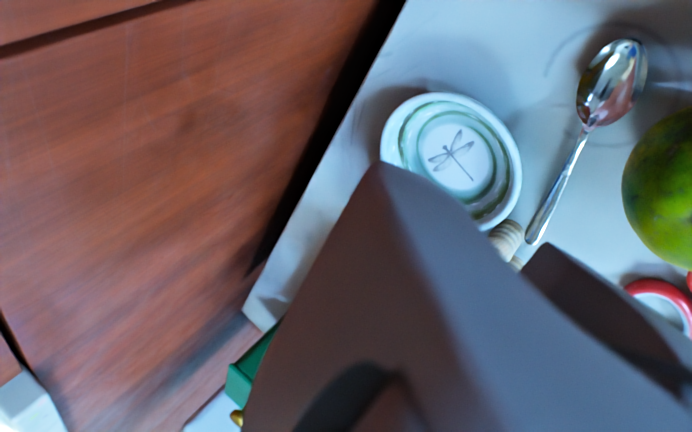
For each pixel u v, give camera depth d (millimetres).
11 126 157
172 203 300
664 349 93
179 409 1246
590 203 277
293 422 93
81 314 313
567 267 127
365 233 88
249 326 1114
